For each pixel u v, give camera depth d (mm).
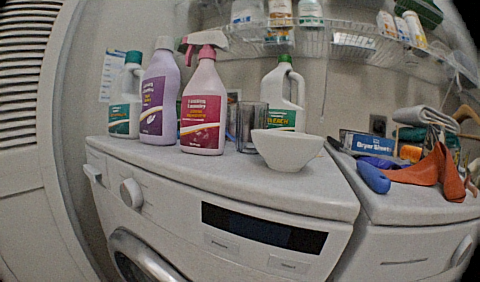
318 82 771
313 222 139
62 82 351
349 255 131
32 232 200
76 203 488
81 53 419
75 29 345
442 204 64
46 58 221
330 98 754
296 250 146
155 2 650
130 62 403
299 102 403
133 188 245
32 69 189
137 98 416
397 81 536
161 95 319
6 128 142
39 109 247
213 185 186
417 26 205
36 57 202
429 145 159
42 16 135
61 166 391
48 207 285
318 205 136
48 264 217
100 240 583
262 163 253
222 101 270
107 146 314
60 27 218
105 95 583
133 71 413
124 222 333
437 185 115
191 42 272
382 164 236
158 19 717
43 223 254
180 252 242
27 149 221
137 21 607
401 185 145
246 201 171
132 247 277
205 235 198
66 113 429
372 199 125
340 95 726
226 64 999
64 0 175
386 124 612
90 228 541
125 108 394
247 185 169
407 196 111
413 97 492
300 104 402
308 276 142
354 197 131
